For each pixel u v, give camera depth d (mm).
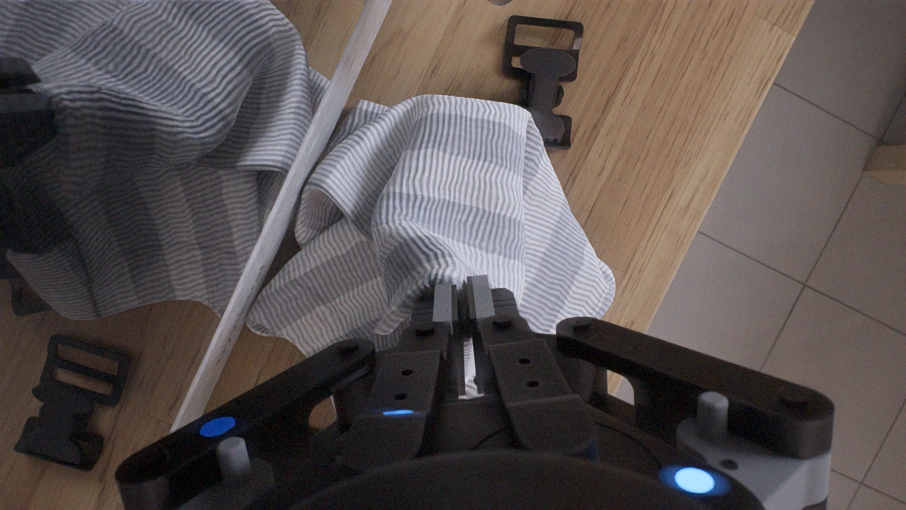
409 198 234
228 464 106
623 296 289
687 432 110
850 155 1239
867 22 1212
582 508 50
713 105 283
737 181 1224
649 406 122
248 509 92
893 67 1227
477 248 235
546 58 257
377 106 262
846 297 1272
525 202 261
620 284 288
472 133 239
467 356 200
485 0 269
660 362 120
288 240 272
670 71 279
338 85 217
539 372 111
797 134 1224
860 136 1236
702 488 86
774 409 102
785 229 1244
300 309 256
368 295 263
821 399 103
